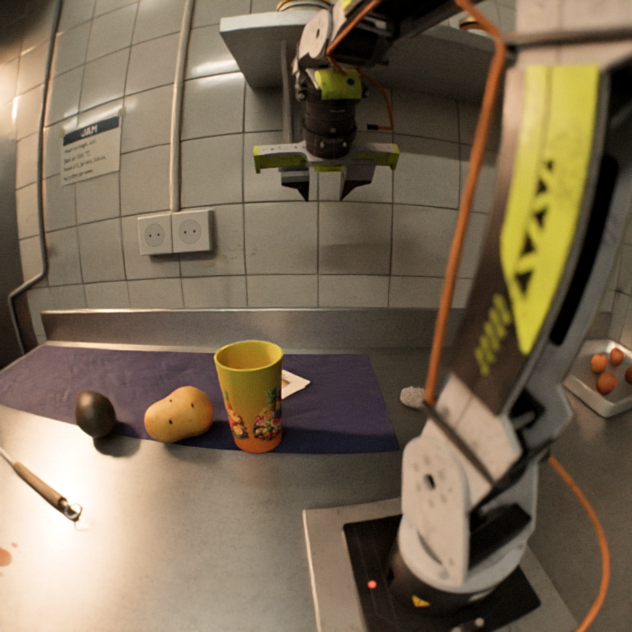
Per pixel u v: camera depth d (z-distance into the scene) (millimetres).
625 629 85
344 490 313
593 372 500
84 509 236
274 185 586
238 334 669
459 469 129
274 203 598
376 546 214
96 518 231
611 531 176
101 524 225
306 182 387
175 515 262
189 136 543
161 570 195
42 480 239
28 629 93
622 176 75
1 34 346
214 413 446
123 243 617
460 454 133
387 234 620
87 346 658
